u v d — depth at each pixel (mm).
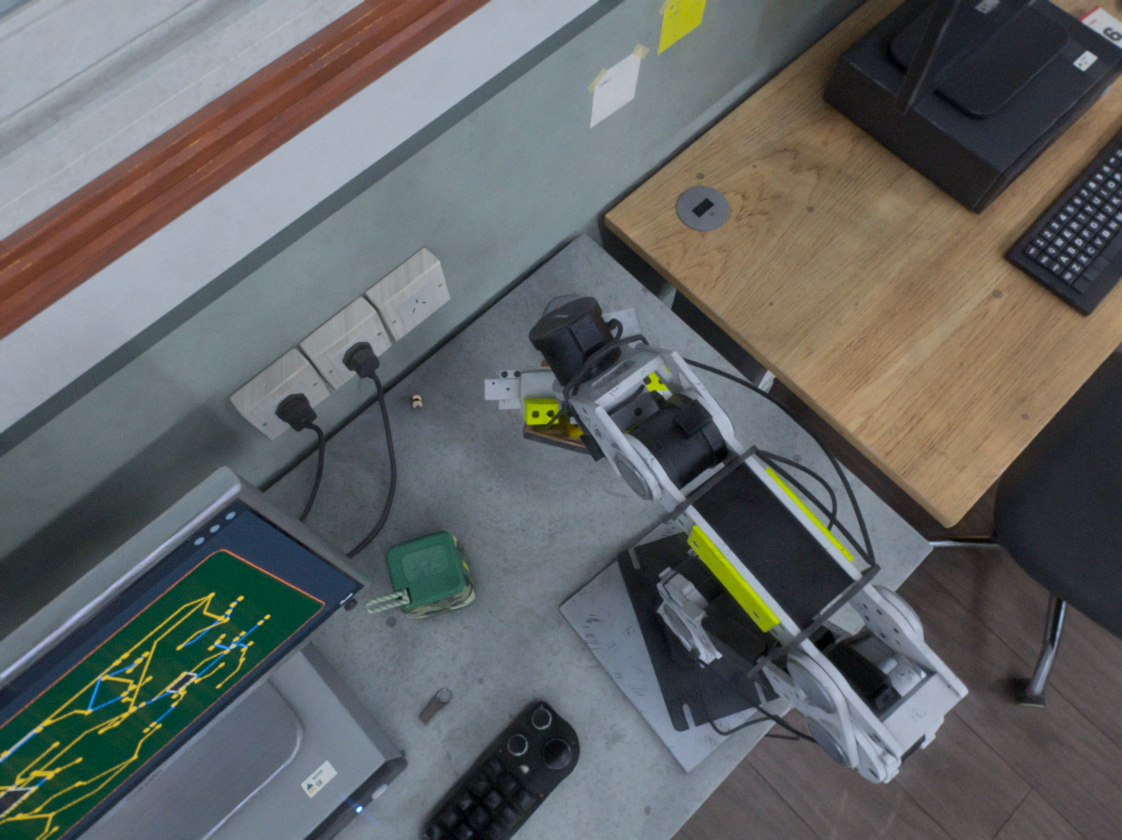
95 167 535
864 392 1039
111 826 773
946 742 1573
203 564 523
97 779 629
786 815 1529
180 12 550
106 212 544
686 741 884
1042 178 1155
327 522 983
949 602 1668
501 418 1030
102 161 536
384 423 981
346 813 787
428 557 848
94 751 593
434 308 946
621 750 890
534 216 1024
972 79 1089
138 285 632
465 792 846
